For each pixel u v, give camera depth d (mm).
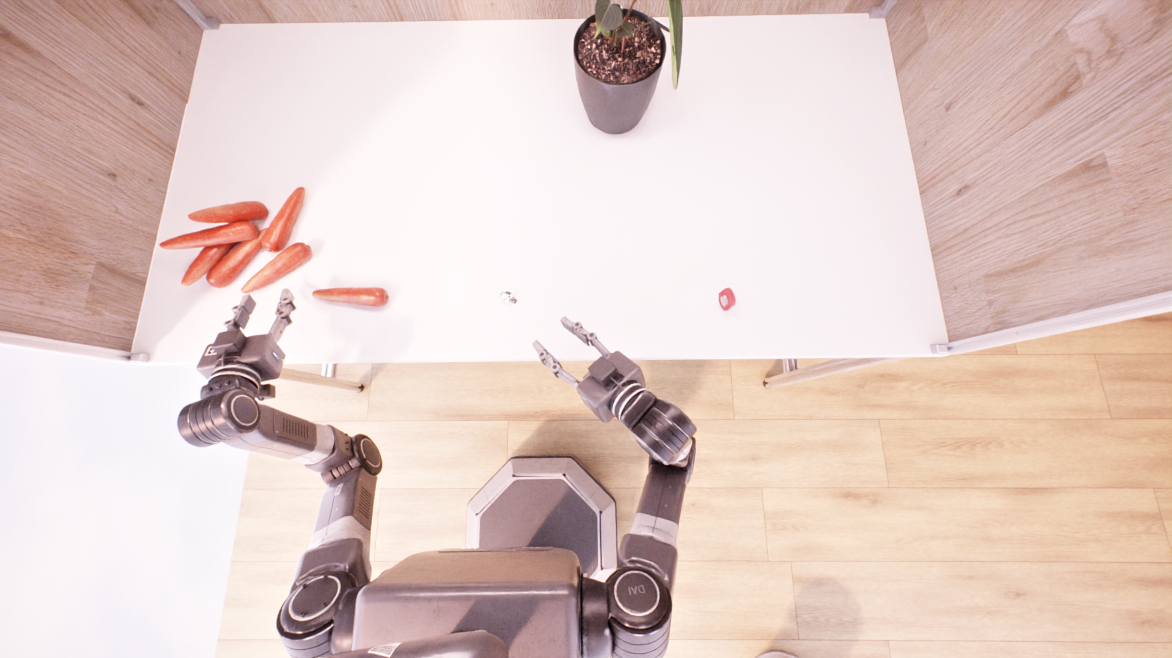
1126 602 1475
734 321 863
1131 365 1650
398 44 1019
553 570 596
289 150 960
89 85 797
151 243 904
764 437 1606
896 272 882
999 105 742
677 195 926
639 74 794
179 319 876
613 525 1356
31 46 715
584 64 803
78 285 775
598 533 1299
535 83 992
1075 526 1528
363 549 688
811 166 937
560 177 938
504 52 1011
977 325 787
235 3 989
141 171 886
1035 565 1502
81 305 779
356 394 1657
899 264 886
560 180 937
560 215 918
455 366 1677
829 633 1463
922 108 911
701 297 875
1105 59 592
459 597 538
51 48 742
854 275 882
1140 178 556
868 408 1625
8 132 685
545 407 1639
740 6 1005
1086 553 1509
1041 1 674
